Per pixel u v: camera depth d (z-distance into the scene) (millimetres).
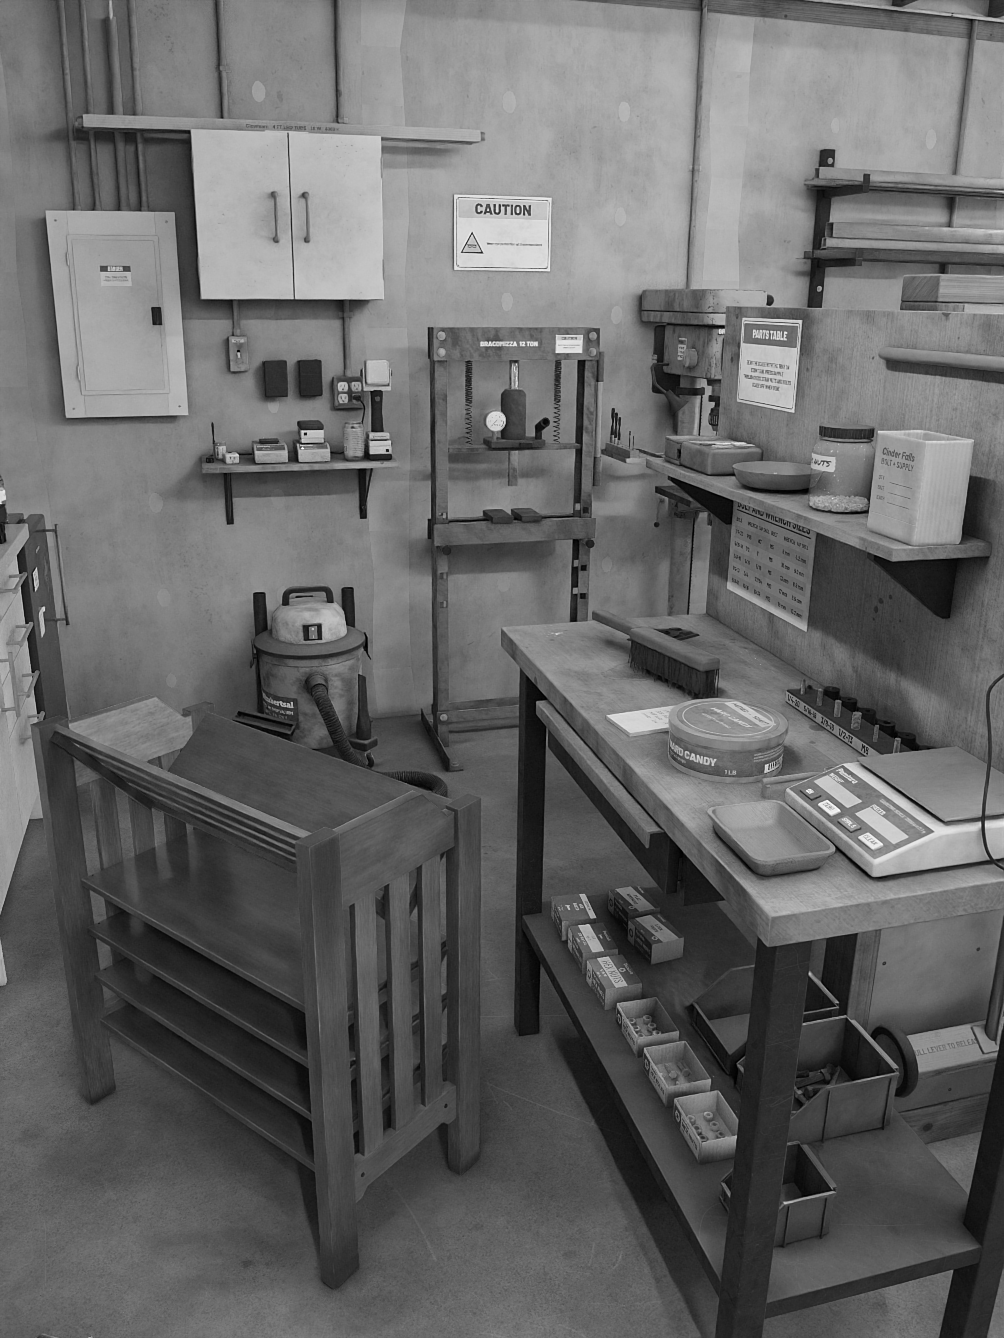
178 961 1930
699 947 2144
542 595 4141
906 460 1364
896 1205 1523
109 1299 1702
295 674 3535
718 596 2169
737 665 1914
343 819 1861
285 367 3575
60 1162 1977
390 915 1667
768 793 1400
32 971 2545
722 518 2081
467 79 3519
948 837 1207
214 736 2109
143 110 3305
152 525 3690
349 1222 1719
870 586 1662
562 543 4098
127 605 3749
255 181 3226
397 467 3848
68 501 3596
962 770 1338
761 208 3905
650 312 3773
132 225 3308
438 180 3592
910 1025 1936
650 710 1684
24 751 2967
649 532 4177
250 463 3478
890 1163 1599
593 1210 1891
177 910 1900
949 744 1506
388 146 3519
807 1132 1627
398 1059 1758
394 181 3557
